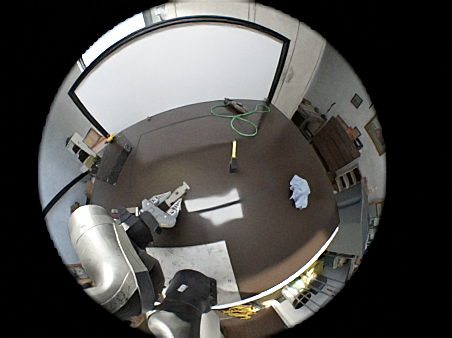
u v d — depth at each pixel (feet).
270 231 0.867
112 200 1.050
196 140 1.473
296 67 1.080
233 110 1.868
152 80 1.189
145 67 0.851
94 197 1.045
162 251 0.768
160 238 0.870
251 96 2.116
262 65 1.191
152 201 0.829
